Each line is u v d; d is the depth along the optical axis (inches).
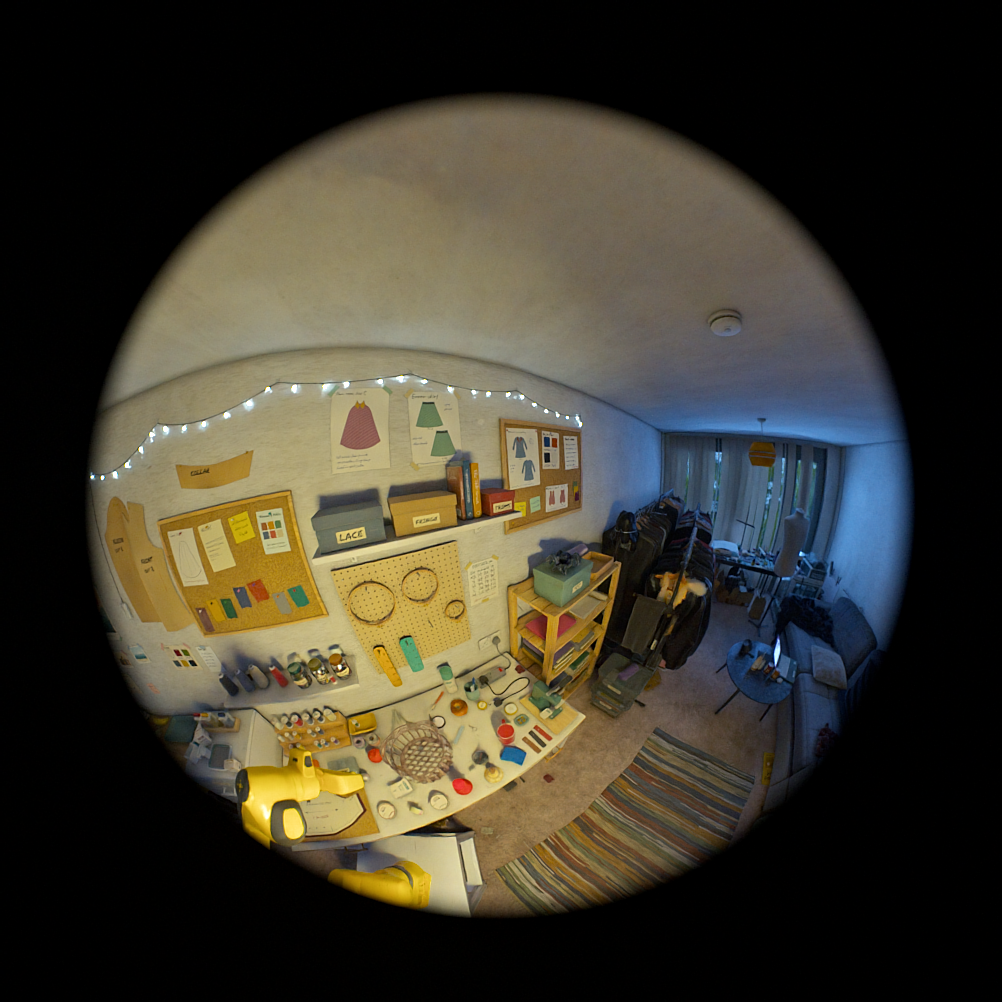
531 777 26.31
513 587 42.96
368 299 12.86
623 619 62.08
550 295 15.73
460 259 10.44
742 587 65.05
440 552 33.07
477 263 11.13
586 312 18.05
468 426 33.86
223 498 12.94
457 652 38.78
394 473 28.05
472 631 40.38
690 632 35.21
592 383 43.77
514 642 45.58
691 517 82.84
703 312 11.21
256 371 12.94
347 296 11.31
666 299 11.92
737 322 8.85
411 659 30.40
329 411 21.04
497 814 15.98
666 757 20.71
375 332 19.03
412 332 21.19
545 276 12.83
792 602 29.21
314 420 20.03
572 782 22.96
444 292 14.69
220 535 12.52
